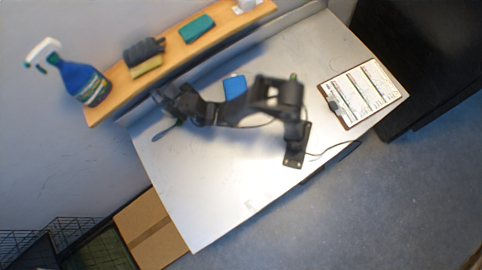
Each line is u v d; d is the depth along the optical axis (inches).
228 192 34.51
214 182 34.86
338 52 42.08
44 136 25.21
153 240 56.68
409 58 44.30
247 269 61.64
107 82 24.02
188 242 32.08
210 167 35.49
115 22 21.96
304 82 40.04
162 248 56.21
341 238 64.89
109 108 24.51
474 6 26.34
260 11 28.84
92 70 21.28
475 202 68.10
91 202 48.00
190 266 61.06
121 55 26.09
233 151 36.32
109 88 24.58
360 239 64.83
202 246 32.02
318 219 66.40
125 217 57.99
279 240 64.40
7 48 14.06
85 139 32.25
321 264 62.59
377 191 69.06
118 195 55.19
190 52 26.81
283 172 35.63
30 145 24.05
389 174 70.64
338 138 37.38
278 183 35.13
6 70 15.30
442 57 36.98
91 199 47.02
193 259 61.74
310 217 66.53
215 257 62.26
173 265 60.82
